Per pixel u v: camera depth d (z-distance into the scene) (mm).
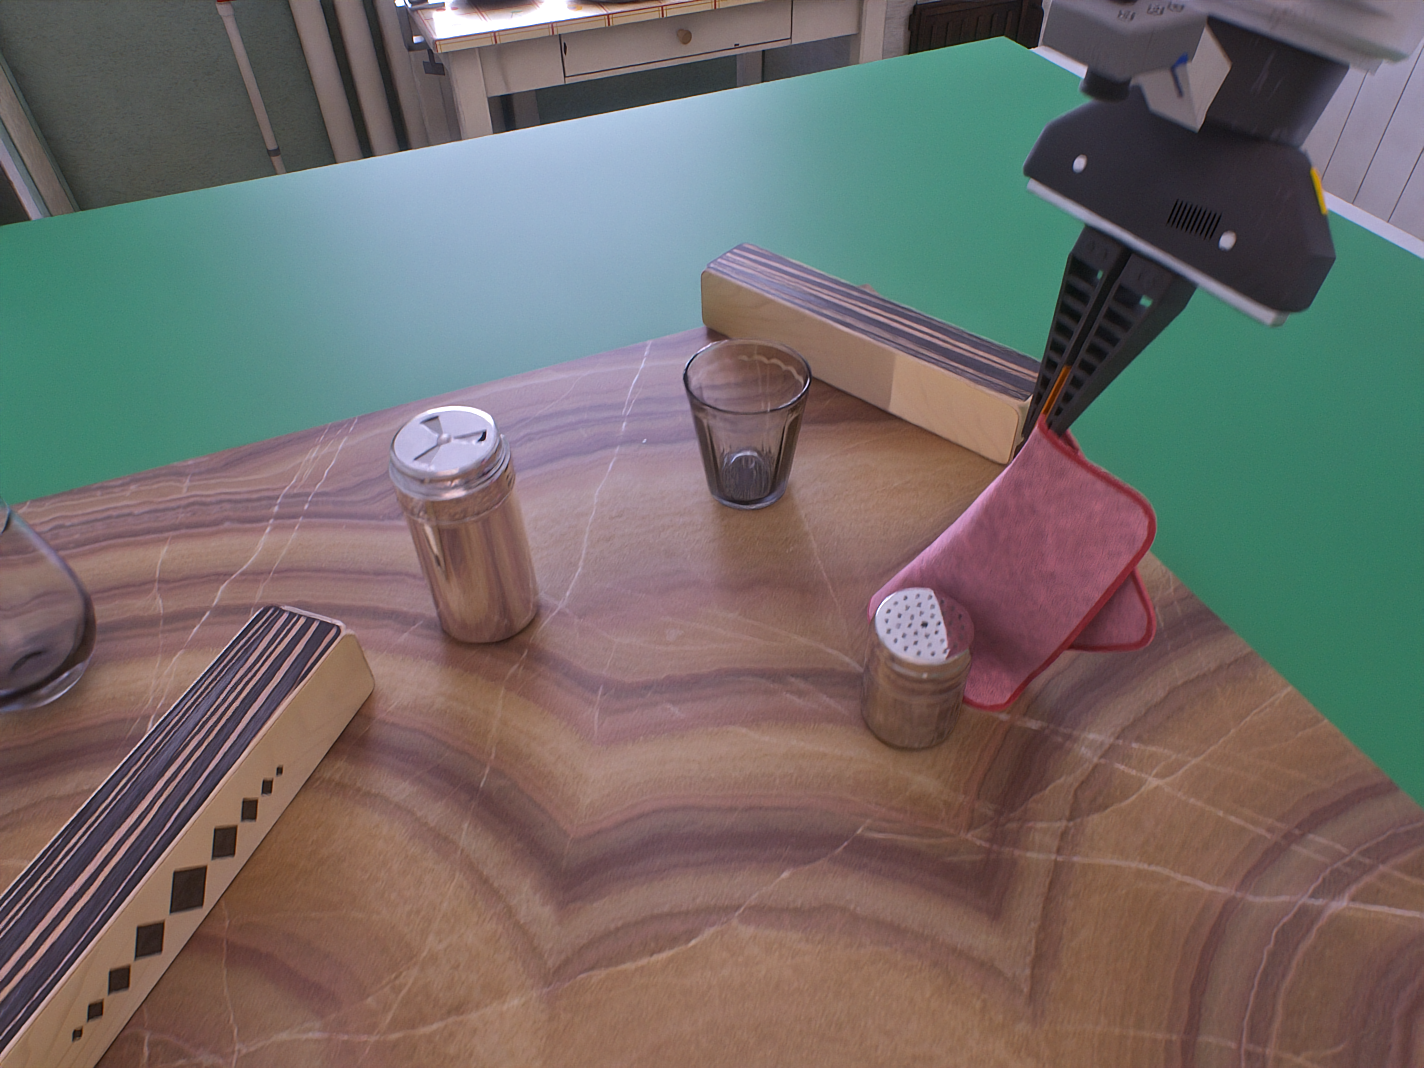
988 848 527
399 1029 468
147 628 645
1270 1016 466
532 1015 472
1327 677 602
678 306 905
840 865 521
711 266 841
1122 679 602
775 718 587
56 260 982
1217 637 624
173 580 675
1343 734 574
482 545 570
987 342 755
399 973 487
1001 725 581
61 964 436
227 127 2476
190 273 961
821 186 1066
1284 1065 451
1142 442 759
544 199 1057
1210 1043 458
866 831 535
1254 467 736
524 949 494
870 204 1036
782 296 806
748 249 860
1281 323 387
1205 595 649
